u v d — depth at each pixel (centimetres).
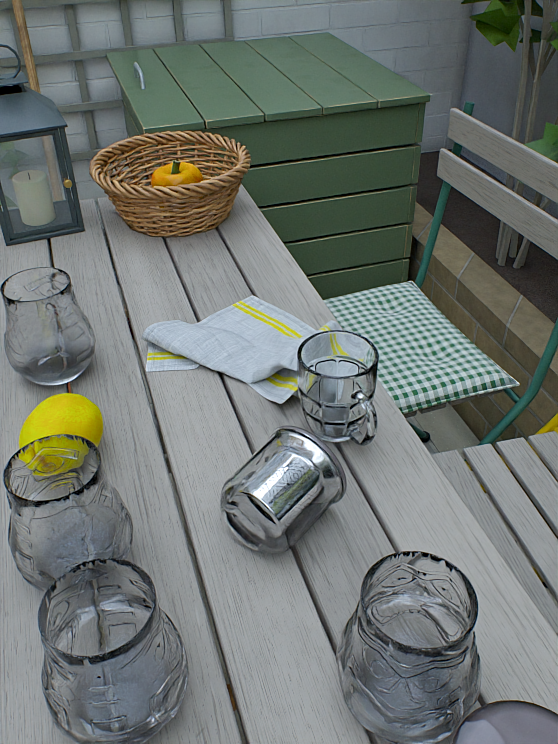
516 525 102.4
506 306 167.1
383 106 164.0
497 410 171.8
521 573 95.9
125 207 110.9
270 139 162.0
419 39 231.9
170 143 125.3
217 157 124.2
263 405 81.1
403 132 171.0
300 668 55.8
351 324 136.0
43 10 195.4
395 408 80.3
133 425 78.8
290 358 81.2
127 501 69.9
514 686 54.4
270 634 58.2
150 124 152.3
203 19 208.9
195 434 77.4
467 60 239.9
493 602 60.2
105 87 211.5
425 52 235.0
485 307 167.8
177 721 52.7
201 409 80.7
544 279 183.9
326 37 211.1
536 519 103.2
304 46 203.1
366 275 192.1
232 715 53.0
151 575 63.0
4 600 61.2
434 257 187.2
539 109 209.4
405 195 181.3
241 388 83.6
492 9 166.6
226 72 183.5
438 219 146.6
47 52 201.6
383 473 72.3
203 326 90.0
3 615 60.0
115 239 114.3
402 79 175.6
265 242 112.6
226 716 52.9
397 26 227.3
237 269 106.0
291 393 79.5
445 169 139.0
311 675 55.3
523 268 188.6
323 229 179.8
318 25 219.7
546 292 179.0
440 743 51.1
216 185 108.9
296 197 172.3
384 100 163.3
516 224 122.3
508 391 129.4
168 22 206.5
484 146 127.9
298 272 104.9
